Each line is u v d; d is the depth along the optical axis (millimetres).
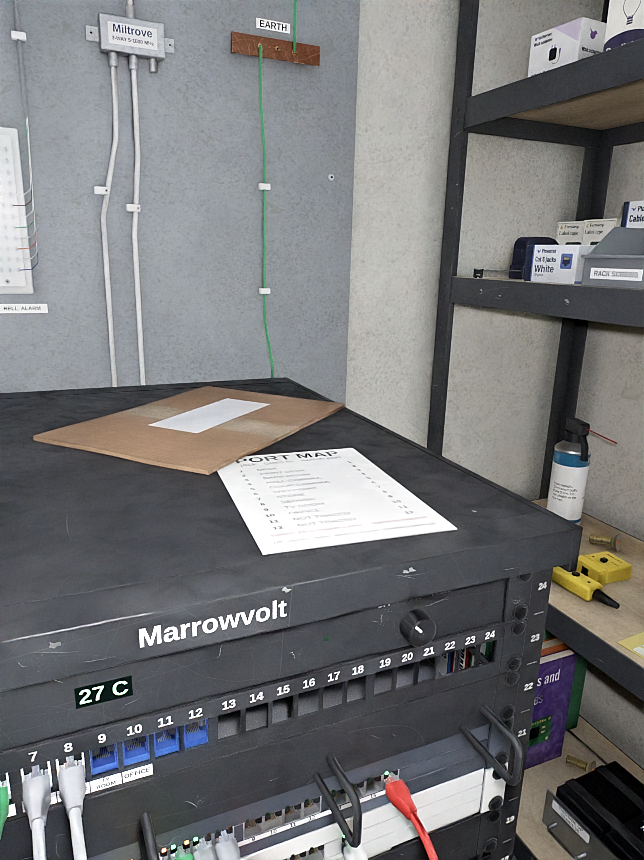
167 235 900
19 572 371
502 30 1045
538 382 1283
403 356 1135
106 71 816
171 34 835
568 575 957
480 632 458
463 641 454
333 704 509
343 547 412
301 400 809
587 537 1147
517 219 1156
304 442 642
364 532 433
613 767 1100
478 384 1221
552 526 454
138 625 332
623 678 809
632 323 747
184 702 374
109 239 870
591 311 801
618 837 966
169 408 749
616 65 735
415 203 1064
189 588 357
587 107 972
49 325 869
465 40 969
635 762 1200
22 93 781
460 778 497
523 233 1170
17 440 623
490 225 1136
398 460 593
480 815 517
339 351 1060
